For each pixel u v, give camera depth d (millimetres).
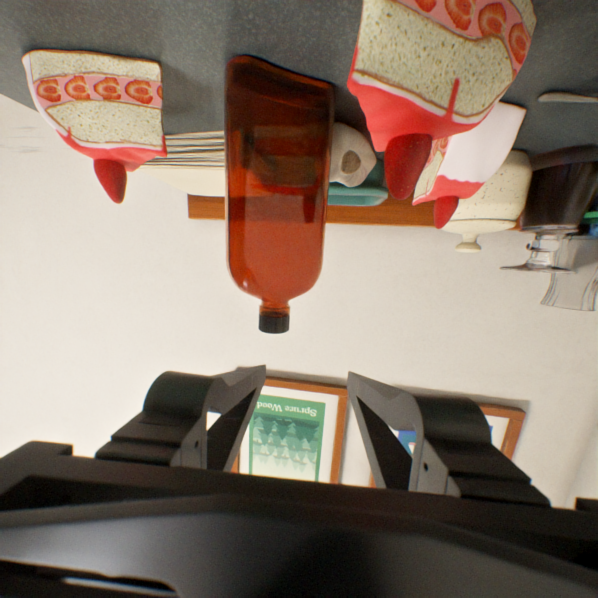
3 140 624
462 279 527
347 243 548
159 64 180
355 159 255
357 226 537
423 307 553
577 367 530
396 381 601
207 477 53
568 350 525
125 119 184
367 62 102
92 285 678
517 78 179
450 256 521
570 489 592
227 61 178
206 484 51
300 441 669
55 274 689
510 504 51
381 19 99
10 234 683
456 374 574
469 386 575
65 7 143
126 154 197
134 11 143
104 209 622
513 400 567
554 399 552
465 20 110
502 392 566
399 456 100
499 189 288
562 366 534
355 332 590
